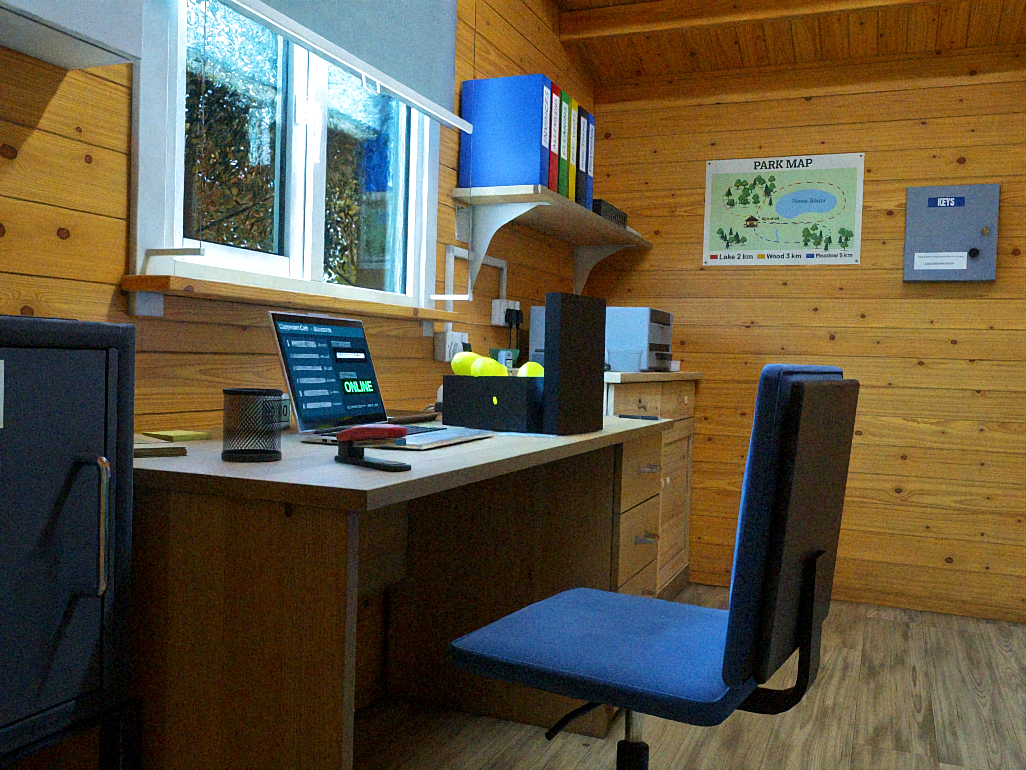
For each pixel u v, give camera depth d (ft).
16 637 3.200
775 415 3.859
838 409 4.511
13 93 4.438
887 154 11.355
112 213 5.027
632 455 7.330
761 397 3.862
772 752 7.014
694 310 12.296
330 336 5.655
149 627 3.864
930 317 11.202
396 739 7.035
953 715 7.885
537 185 8.475
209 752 3.754
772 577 3.895
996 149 10.900
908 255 11.029
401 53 7.326
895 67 11.304
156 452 4.218
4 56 4.385
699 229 12.252
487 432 5.721
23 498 3.203
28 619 3.242
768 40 11.402
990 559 10.998
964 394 11.074
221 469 3.855
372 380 6.002
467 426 6.498
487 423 6.335
